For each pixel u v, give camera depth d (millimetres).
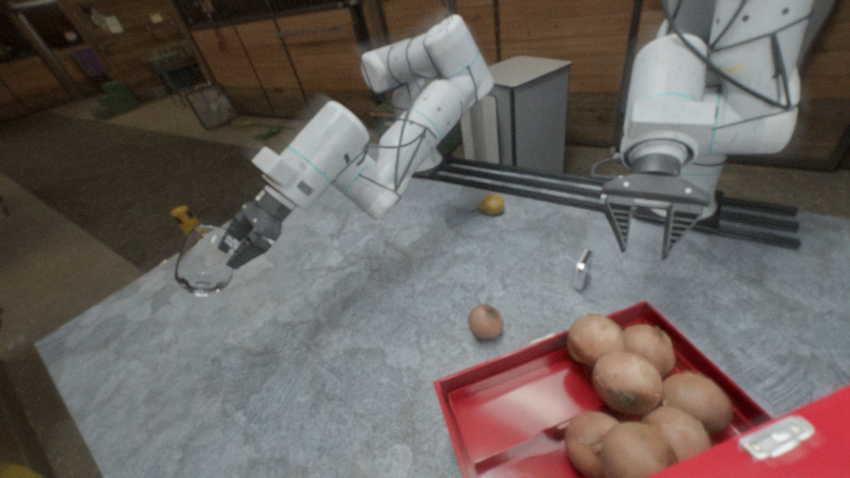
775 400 570
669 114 466
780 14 454
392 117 3263
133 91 7989
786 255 785
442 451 596
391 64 1018
